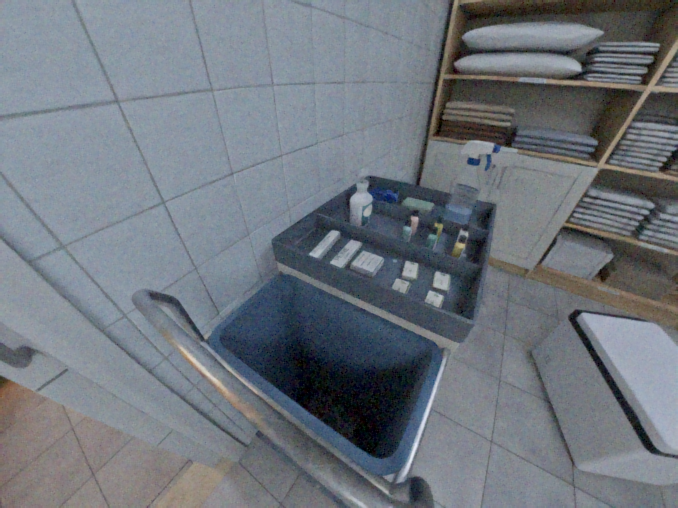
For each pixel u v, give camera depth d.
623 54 0.912
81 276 0.311
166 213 0.388
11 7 0.182
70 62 0.229
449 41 1.208
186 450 0.710
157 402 0.482
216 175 0.443
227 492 0.834
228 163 0.455
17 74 0.201
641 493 0.761
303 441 0.179
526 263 1.636
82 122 0.257
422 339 0.461
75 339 0.317
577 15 1.109
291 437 0.181
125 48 0.263
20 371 0.314
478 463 0.885
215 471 0.885
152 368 0.462
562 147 1.221
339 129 0.728
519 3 1.040
